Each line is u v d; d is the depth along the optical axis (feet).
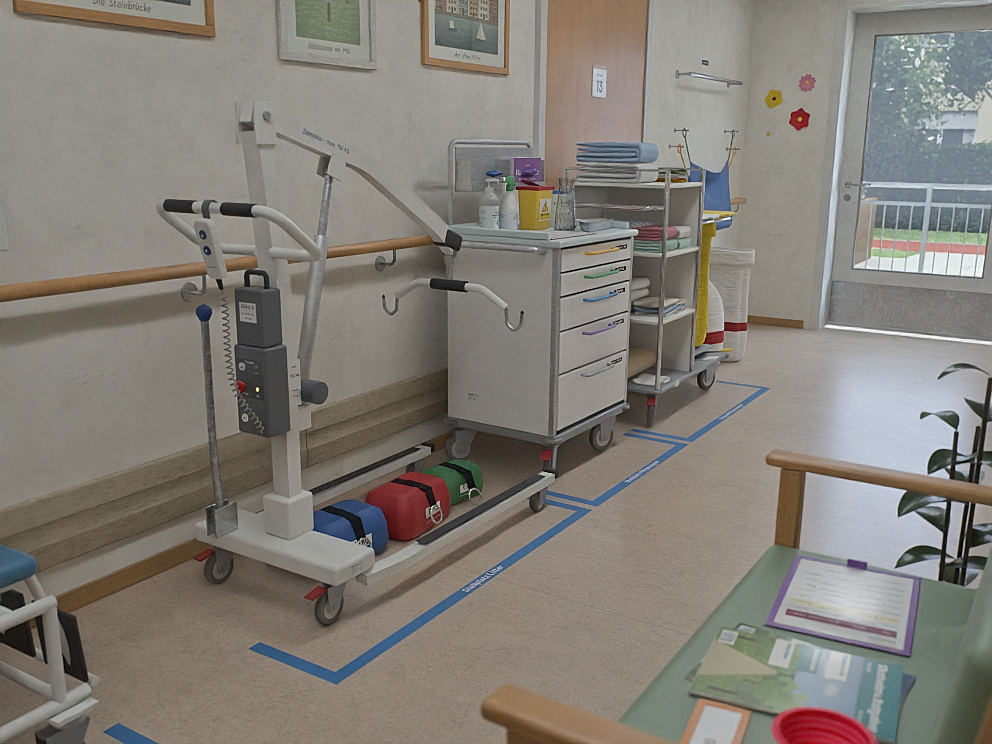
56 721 5.907
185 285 9.039
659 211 14.911
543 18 13.668
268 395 8.010
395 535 9.983
